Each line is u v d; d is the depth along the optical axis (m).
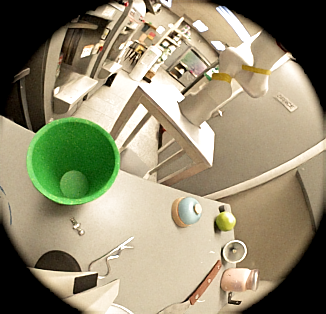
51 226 0.101
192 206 0.237
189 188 0.973
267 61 0.182
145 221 0.201
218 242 0.307
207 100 0.411
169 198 0.264
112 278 0.113
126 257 0.146
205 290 0.184
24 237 0.065
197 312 0.132
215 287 0.206
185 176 0.510
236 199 0.610
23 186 0.091
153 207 0.226
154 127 1.949
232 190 0.644
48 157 0.086
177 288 0.156
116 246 0.147
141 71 2.157
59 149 0.101
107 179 0.099
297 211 0.289
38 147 0.064
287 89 0.432
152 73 2.544
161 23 2.946
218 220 0.322
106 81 1.559
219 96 0.384
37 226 0.086
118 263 0.133
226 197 0.672
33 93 0.350
